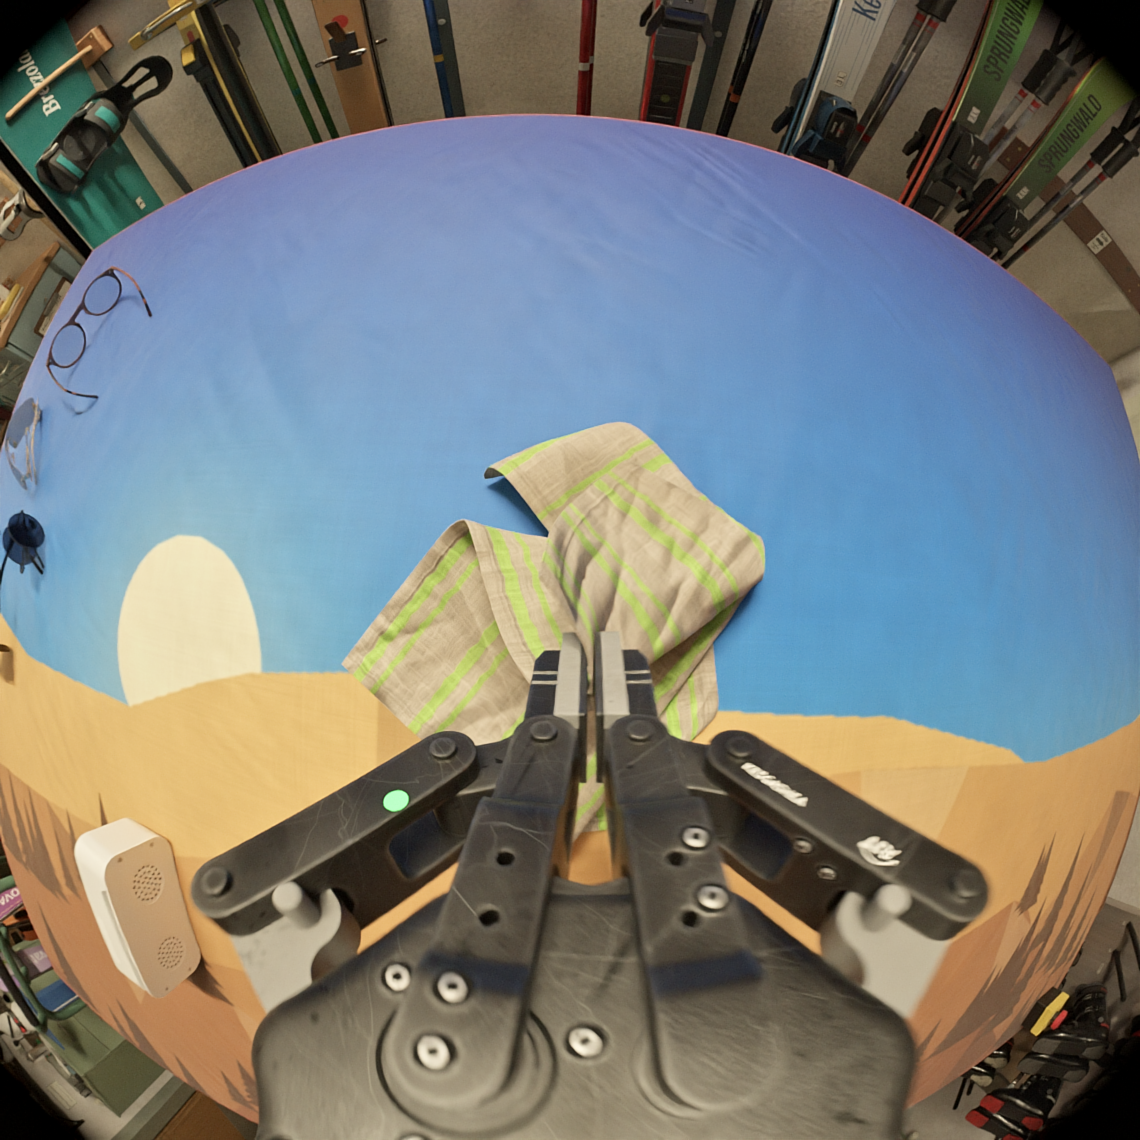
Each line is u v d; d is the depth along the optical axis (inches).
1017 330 10.69
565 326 9.68
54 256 17.06
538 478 8.25
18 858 6.35
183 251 10.46
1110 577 9.25
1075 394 10.51
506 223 10.21
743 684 8.66
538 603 7.67
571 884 1.97
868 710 8.58
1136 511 9.89
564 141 10.96
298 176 10.88
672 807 2.16
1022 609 8.97
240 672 8.49
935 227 11.33
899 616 8.89
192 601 8.67
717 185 10.73
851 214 10.91
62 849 7.05
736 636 8.79
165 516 8.95
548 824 2.10
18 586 8.48
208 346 9.67
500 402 9.38
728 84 16.79
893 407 9.65
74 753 7.81
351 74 13.26
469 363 9.51
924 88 9.66
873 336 9.98
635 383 9.50
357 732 8.40
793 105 15.26
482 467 9.17
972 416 9.78
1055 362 10.67
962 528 9.24
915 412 9.67
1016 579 9.09
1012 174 10.47
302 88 15.36
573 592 4.53
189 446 9.22
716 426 9.39
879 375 9.78
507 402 9.38
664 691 8.01
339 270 9.98
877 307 10.18
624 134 11.12
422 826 3.02
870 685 8.66
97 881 4.65
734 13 10.17
